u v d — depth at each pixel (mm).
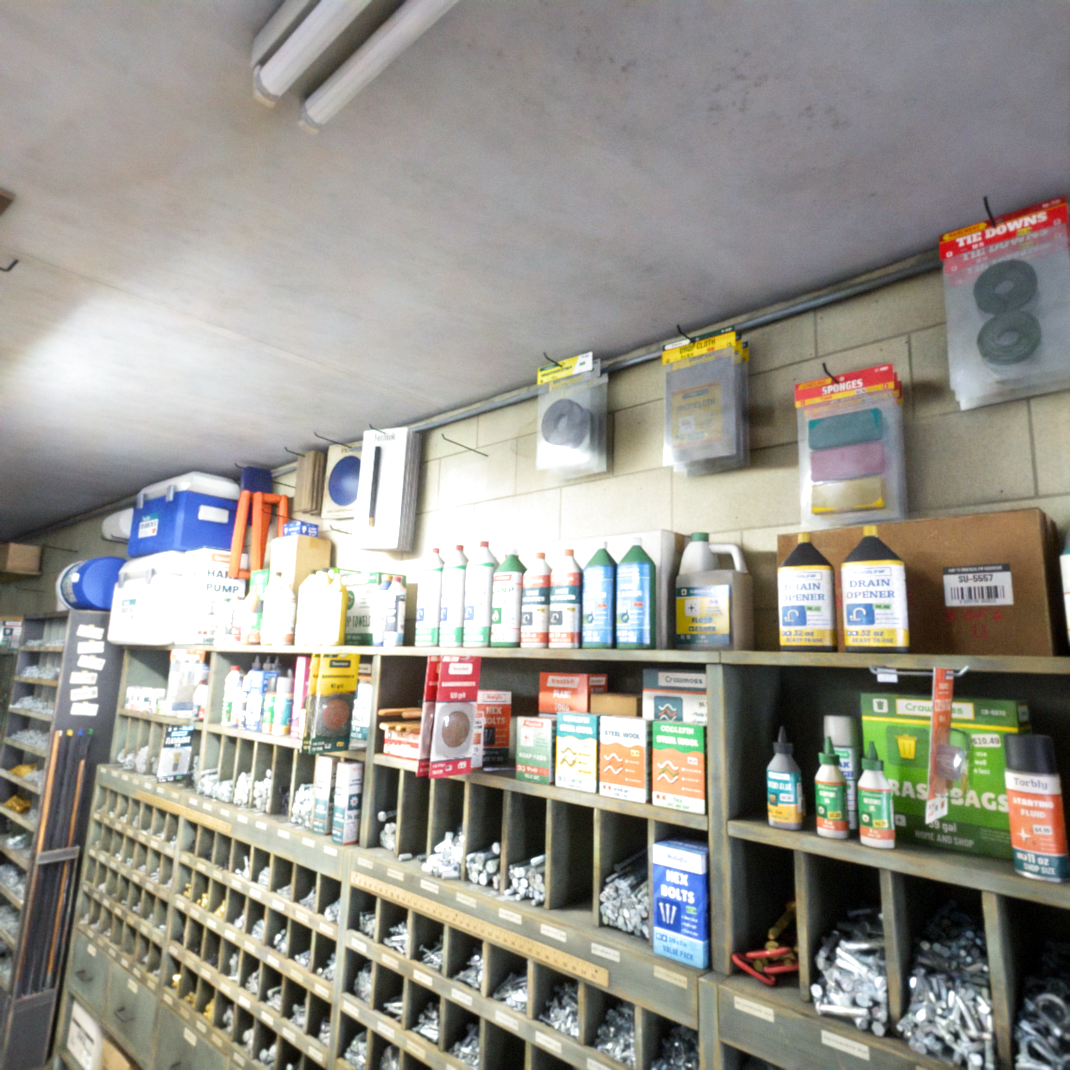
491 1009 1618
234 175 1388
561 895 1654
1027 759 1077
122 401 2662
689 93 1158
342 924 2032
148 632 3242
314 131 1128
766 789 1496
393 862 1959
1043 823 1055
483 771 1849
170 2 1033
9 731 4111
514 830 1758
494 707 2005
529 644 1775
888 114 1195
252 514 3403
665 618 1695
